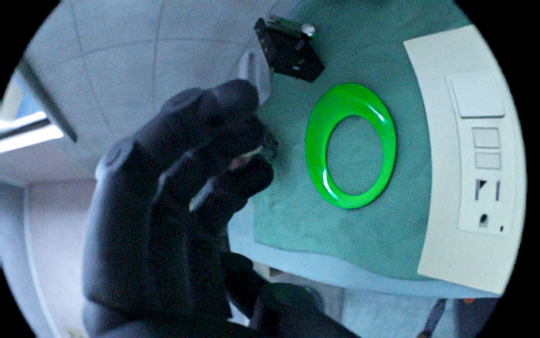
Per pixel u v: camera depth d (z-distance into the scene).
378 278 0.121
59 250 0.836
